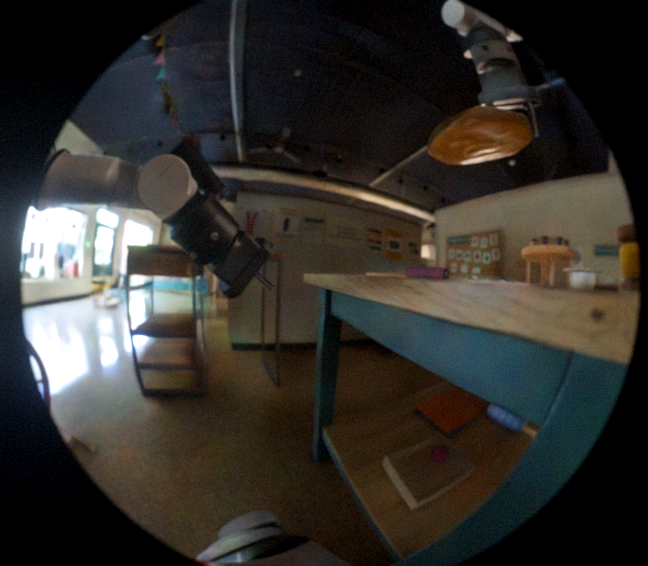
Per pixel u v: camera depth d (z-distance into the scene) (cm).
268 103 249.9
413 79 171.7
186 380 97.0
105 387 54.8
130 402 58.3
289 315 197.0
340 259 213.4
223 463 50.2
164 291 484.3
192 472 38.8
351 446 50.9
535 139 168.0
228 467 48.9
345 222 212.6
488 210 236.8
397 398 116.5
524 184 333.7
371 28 91.6
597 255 70.2
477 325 10.8
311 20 82.6
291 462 60.1
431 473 34.0
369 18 75.0
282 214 188.0
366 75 183.1
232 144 370.0
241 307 179.2
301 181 453.4
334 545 20.7
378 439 54.0
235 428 75.1
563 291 5.1
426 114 245.7
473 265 272.0
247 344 183.7
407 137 330.8
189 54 88.7
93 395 41.6
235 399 100.6
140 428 46.1
